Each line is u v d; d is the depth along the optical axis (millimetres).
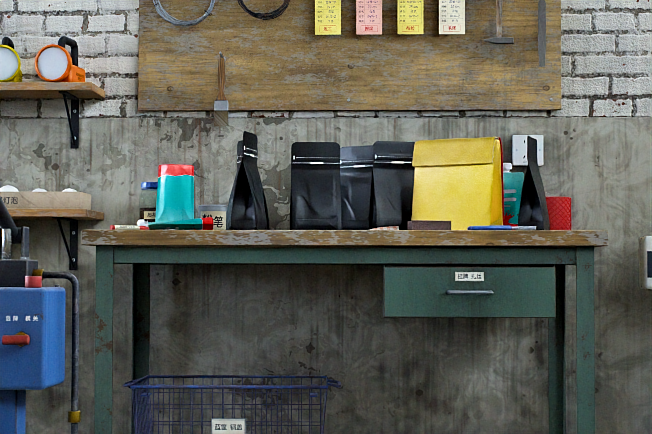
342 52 4174
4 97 4194
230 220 3588
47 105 4221
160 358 4176
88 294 4191
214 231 3522
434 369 4145
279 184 4183
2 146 4218
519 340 4140
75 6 4229
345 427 4148
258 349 4166
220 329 4173
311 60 4176
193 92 4185
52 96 4168
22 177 4212
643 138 4150
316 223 3864
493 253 3529
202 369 4170
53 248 4200
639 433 4117
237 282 4176
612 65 4164
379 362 4152
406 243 3504
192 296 4180
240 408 3975
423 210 3767
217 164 4192
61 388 4183
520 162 4114
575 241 3489
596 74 4165
